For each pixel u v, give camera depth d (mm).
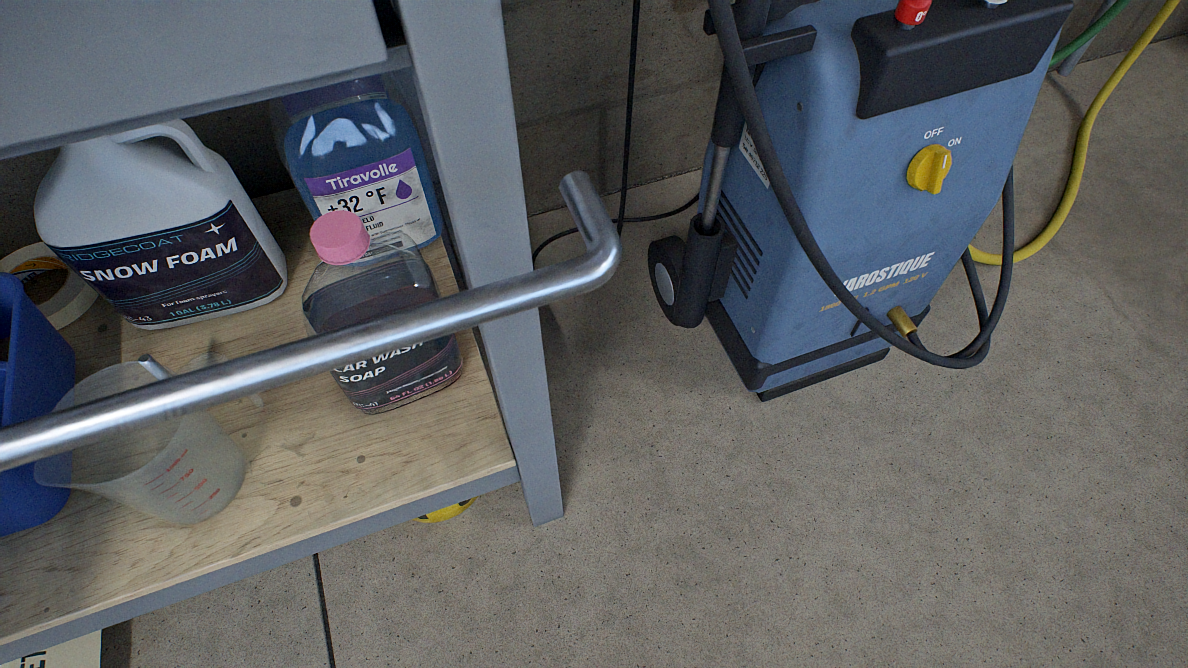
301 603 880
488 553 914
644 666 841
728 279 930
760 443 998
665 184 1276
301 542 717
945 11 600
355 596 885
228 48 273
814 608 877
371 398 714
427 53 307
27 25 242
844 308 868
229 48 273
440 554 913
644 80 1079
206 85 281
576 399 1037
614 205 1248
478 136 356
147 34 258
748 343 932
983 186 764
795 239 734
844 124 638
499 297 286
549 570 902
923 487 963
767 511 944
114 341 804
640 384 1050
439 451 730
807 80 622
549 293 292
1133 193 1264
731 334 975
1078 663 842
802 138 658
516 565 905
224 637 858
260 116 896
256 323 817
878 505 949
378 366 673
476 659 845
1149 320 1113
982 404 1032
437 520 929
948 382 1052
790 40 591
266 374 269
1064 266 1173
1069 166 1301
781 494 957
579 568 903
